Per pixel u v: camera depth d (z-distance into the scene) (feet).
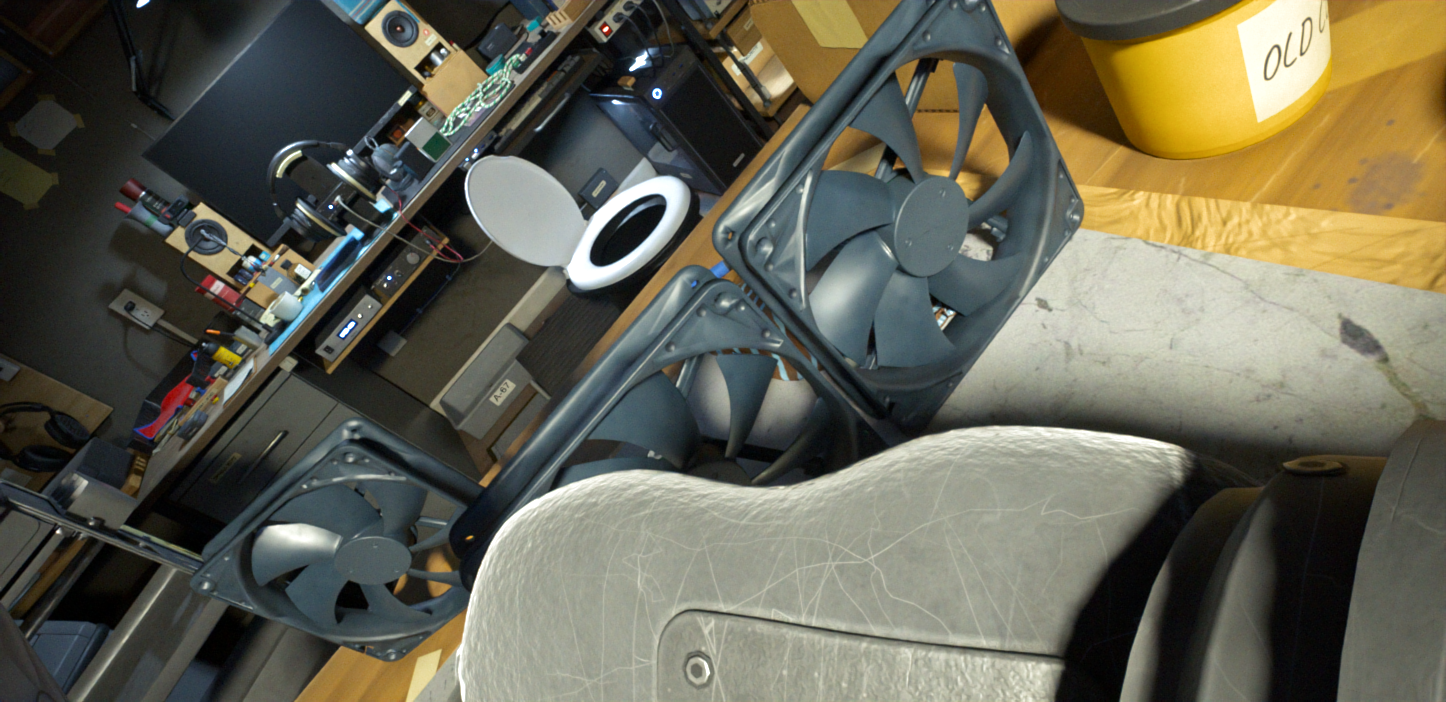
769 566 0.231
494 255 8.672
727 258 0.908
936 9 0.875
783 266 0.876
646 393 0.867
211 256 6.482
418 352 8.566
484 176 6.023
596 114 8.780
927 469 0.226
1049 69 1.416
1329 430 0.778
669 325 0.824
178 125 6.156
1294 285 0.888
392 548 1.415
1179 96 1.006
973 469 0.220
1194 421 0.866
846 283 0.980
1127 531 0.192
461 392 8.695
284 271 6.788
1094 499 0.200
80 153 6.549
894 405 1.066
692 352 0.838
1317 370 0.818
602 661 0.249
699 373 1.521
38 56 6.213
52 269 6.690
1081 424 0.949
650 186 6.107
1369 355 0.796
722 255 0.909
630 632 0.246
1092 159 1.213
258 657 4.521
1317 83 0.998
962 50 0.919
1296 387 0.821
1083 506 0.200
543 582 0.271
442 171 6.084
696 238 1.880
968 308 1.137
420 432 7.401
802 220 0.866
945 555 0.205
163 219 6.231
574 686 0.254
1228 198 1.017
